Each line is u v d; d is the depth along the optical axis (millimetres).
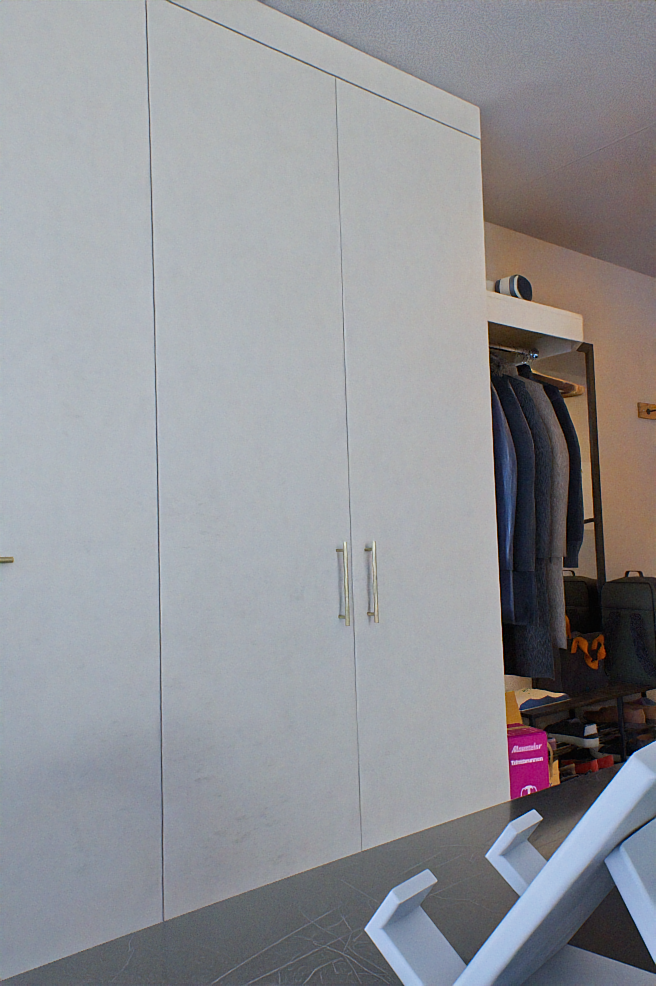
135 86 1839
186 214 1896
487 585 2464
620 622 3672
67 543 1661
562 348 3083
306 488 2057
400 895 162
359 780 2098
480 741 2392
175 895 1756
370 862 268
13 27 1676
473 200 2554
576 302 3910
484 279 2561
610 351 4065
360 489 2171
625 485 4062
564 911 154
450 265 2465
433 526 2336
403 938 164
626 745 3515
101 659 1689
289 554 2009
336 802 2044
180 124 1905
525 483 2655
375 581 2129
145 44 1863
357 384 2192
